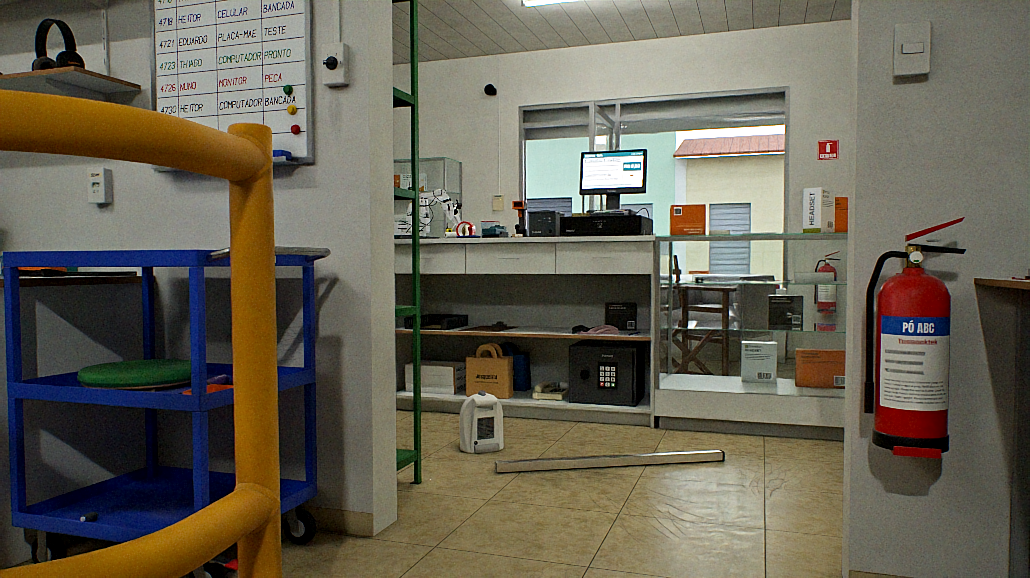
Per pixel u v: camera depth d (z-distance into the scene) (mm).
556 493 2640
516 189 7064
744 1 5655
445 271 3989
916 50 1684
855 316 1780
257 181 1370
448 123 7260
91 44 2501
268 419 1394
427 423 3805
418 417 2751
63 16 2535
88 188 2487
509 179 7083
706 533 2245
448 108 7253
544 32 6398
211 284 2384
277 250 1860
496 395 4007
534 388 4337
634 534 2239
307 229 2260
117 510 2065
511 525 2319
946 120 1701
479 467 2980
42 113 982
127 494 2209
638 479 2808
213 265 1774
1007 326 1679
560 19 6059
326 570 1982
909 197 1732
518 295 4390
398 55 7090
